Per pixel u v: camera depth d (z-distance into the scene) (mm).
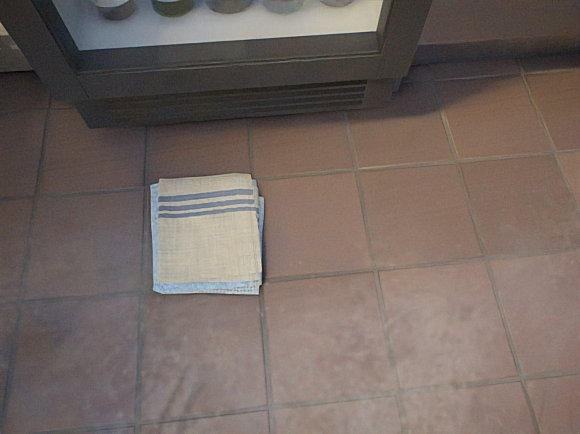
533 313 783
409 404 717
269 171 894
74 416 701
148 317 767
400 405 717
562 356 752
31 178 877
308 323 768
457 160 914
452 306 784
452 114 962
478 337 762
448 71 1011
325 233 839
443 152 920
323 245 829
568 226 854
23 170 884
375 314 776
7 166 887
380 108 964
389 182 888
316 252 823
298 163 903
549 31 870
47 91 967
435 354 749
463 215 860
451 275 808
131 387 720
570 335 767
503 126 950
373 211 861
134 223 840
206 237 797
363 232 841
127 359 738
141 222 841
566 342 762
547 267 819
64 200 858
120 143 914
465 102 976
